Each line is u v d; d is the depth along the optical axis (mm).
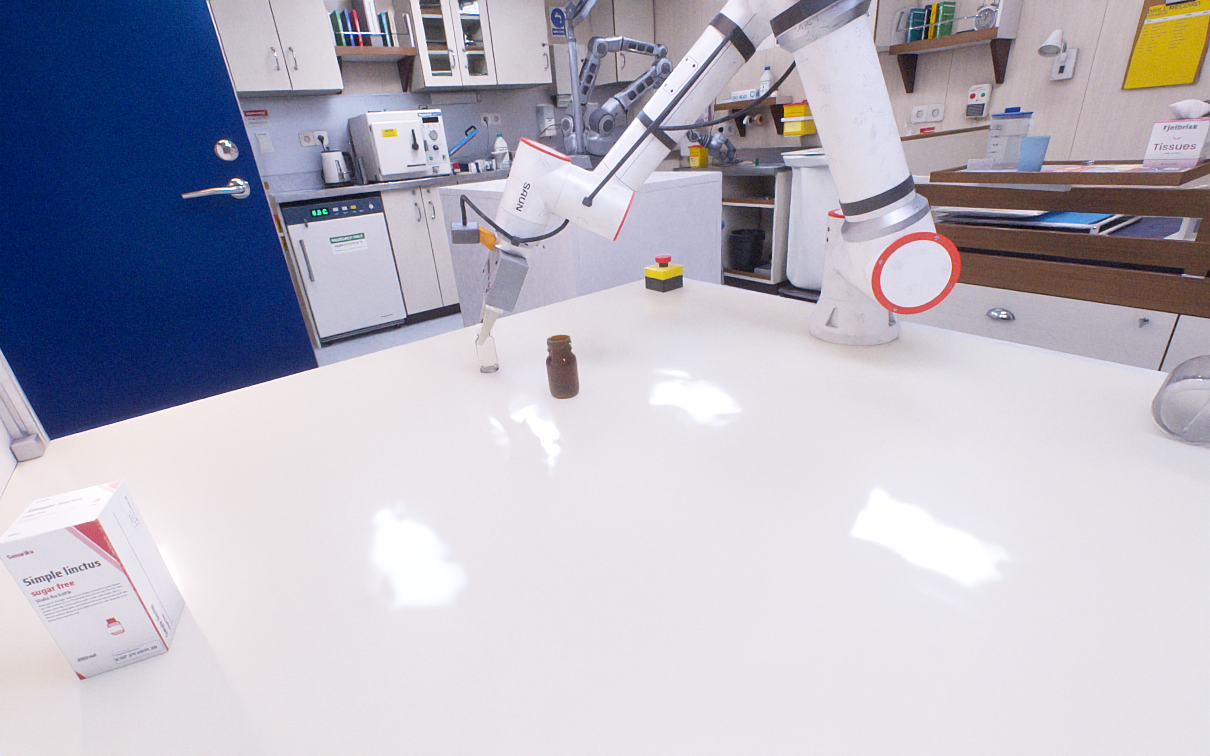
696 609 458
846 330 949
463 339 1149
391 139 3294
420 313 3796
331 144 3663
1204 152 1555
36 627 499
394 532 583
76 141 1293
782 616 445
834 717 367
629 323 1158
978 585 458
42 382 1380
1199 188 1688
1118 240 1862
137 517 464
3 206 1256
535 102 4375
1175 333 1814
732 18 801
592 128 3393
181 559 570
